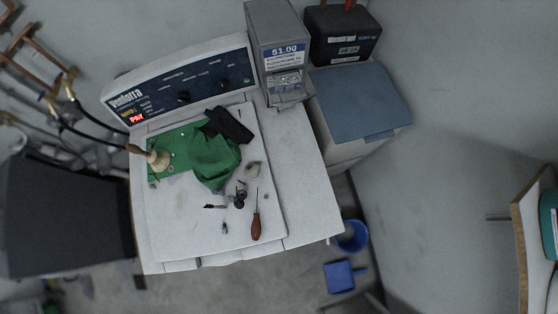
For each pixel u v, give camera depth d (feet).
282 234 1.623
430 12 1.192
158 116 1.988
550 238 0.369
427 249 2.116
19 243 1.190
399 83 2.044
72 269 2.106
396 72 2.025
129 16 1.307
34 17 0.626
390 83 2.000
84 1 0.882
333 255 4.303
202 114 2.025
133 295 3.870
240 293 4.048
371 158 3.325
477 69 0.993
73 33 1.074
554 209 0.370
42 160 2.455
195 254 1.565
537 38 0.428
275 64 1.403
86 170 3.771
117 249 3.596
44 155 2.245
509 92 0.779
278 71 1.509
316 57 1.952
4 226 1.007
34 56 0.919
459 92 1.253
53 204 2.152
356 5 1.747
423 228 2.178
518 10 0.464
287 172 1.838
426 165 1.956
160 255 1.550
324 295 4.019
